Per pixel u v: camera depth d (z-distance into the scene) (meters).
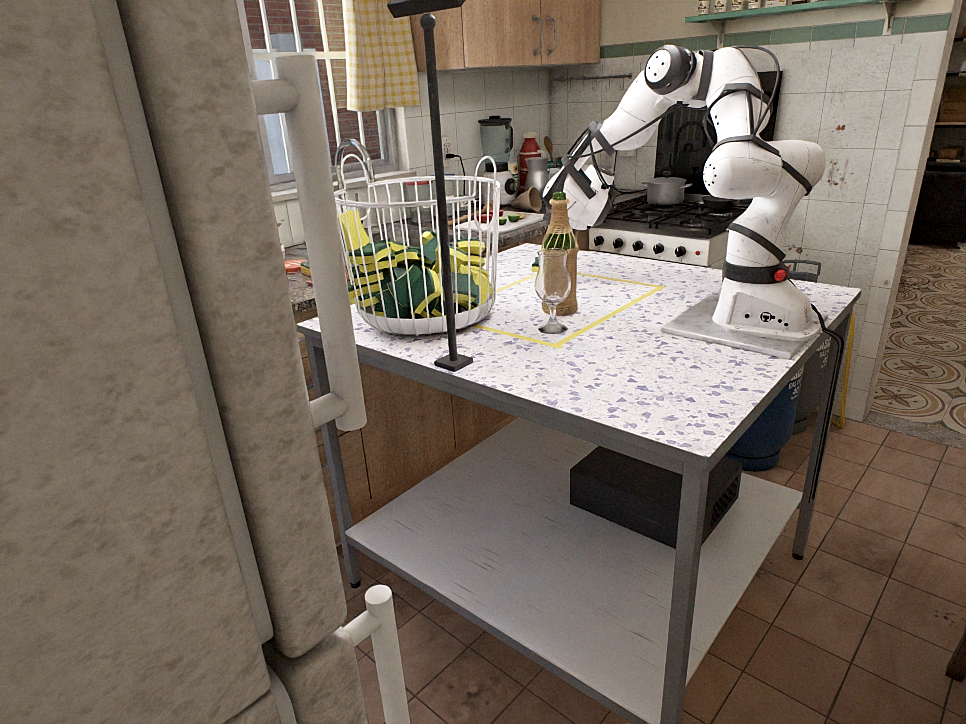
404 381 2.124
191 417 0.314
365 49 2.354
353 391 0.432
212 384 0.330
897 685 1.569
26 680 0.286
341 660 0.436
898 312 3.871
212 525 0.337
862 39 2.271
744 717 1.513
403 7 1.092
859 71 2.307
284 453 0.360
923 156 2.309
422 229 2.475
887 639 1.694
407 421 2.181
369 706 1.595
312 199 0.377
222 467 0.347
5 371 0.252
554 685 1.621
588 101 3.080
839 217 2.508
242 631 0.368
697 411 1.100
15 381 0.255
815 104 2.435
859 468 2.411
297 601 0.394
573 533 1.812
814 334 1.336
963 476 2.330
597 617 1.526
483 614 1.554
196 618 0.343
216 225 0.300
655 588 1.601
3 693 0.280
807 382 2.521
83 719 0.310
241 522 0.364
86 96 0.250
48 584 0.283
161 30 0.264
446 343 1.454
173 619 0.333
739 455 2.430
